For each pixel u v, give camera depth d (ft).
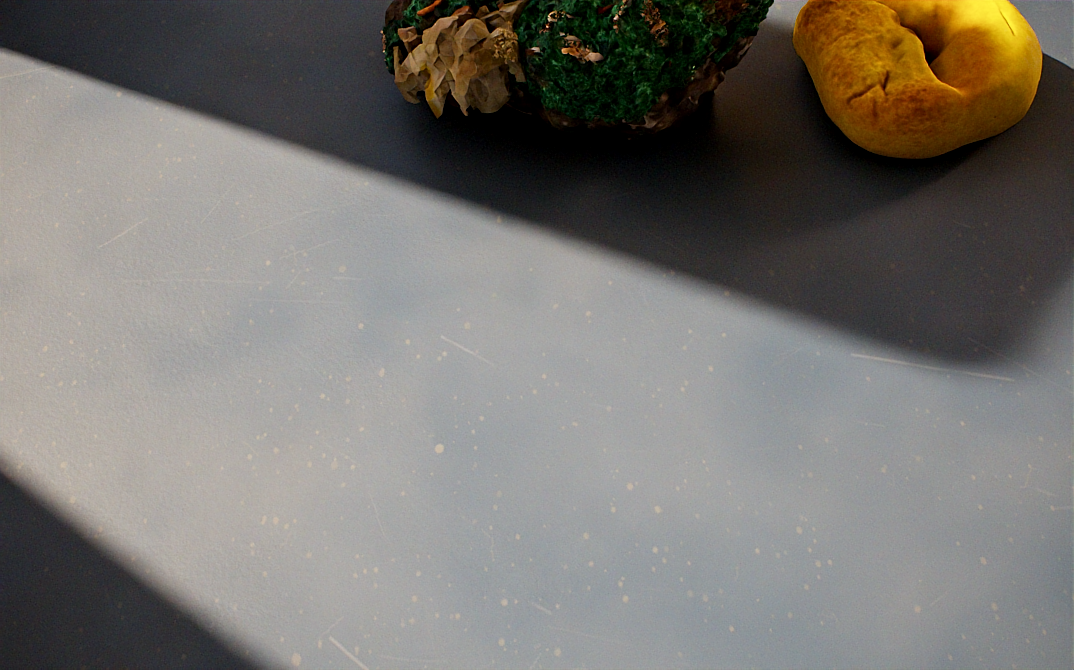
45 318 0.726
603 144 0.800
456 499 0.650
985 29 0.772
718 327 0.713
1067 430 0.667
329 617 0.612
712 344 0.706
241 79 0.845
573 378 0.694
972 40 0.772
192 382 0.697
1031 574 0.617
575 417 0.679
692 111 0.788
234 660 0.599
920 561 0.623
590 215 0.765
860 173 0.782
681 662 0.595
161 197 0.782
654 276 0.735
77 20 0.888
